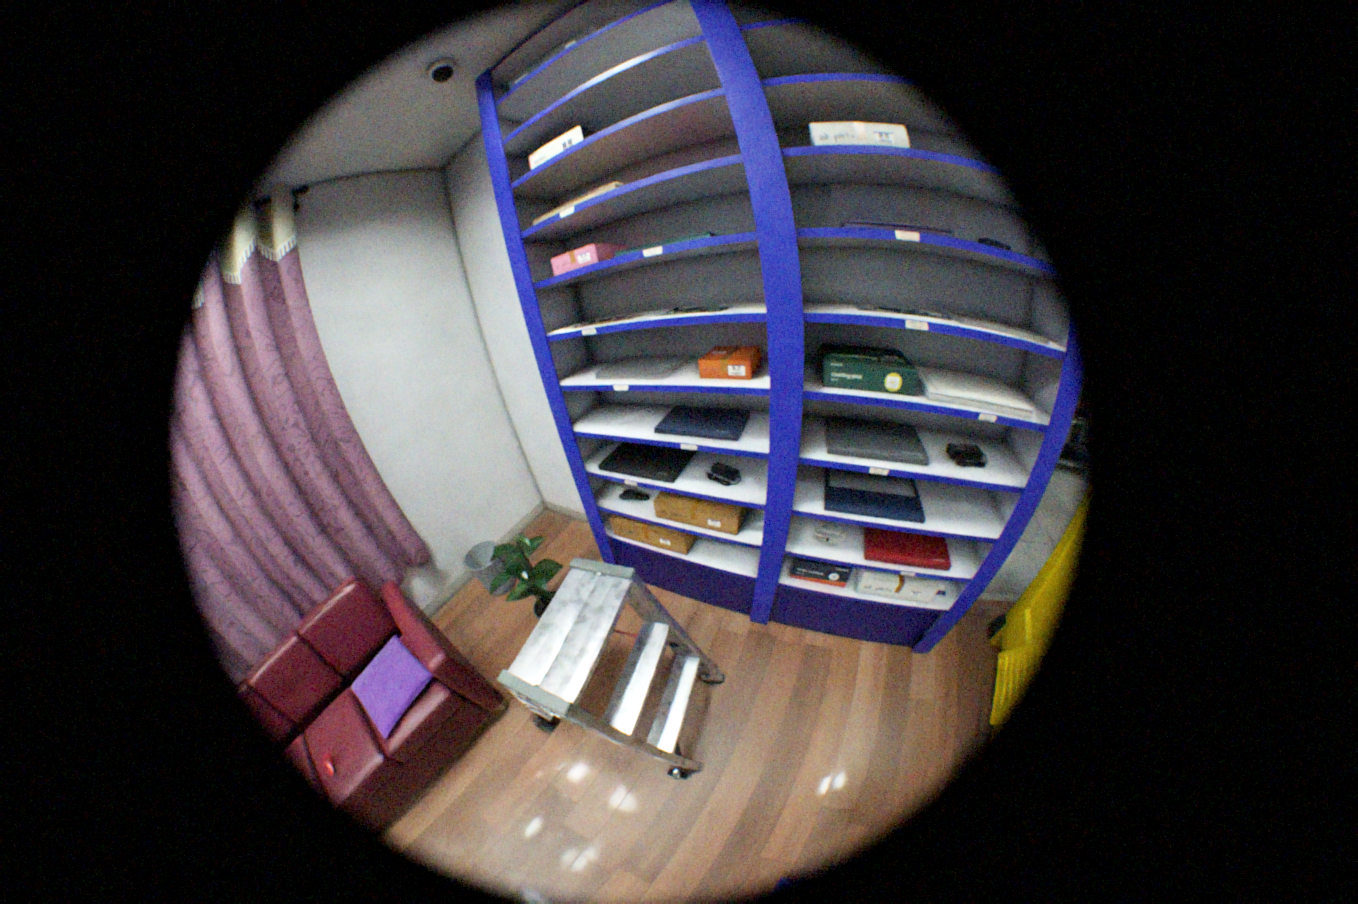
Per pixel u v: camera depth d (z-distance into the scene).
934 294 0.561
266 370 0.657
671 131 0.587
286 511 0.821
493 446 1.952
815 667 0.993
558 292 1.167
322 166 0.548
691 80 0.482
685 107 0.456
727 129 0.571
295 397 0.804
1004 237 0.305
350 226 0.890
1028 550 0.812
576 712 0.508
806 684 0.942
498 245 1.324
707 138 0.636
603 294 1.189
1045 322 0.284
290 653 0.577
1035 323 0.332
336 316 0.985
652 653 0.799
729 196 0.752
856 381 0.649
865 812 0.371
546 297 1.120
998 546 0.486
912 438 0.702
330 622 0.774
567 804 0.670
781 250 0.554
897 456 0.661
